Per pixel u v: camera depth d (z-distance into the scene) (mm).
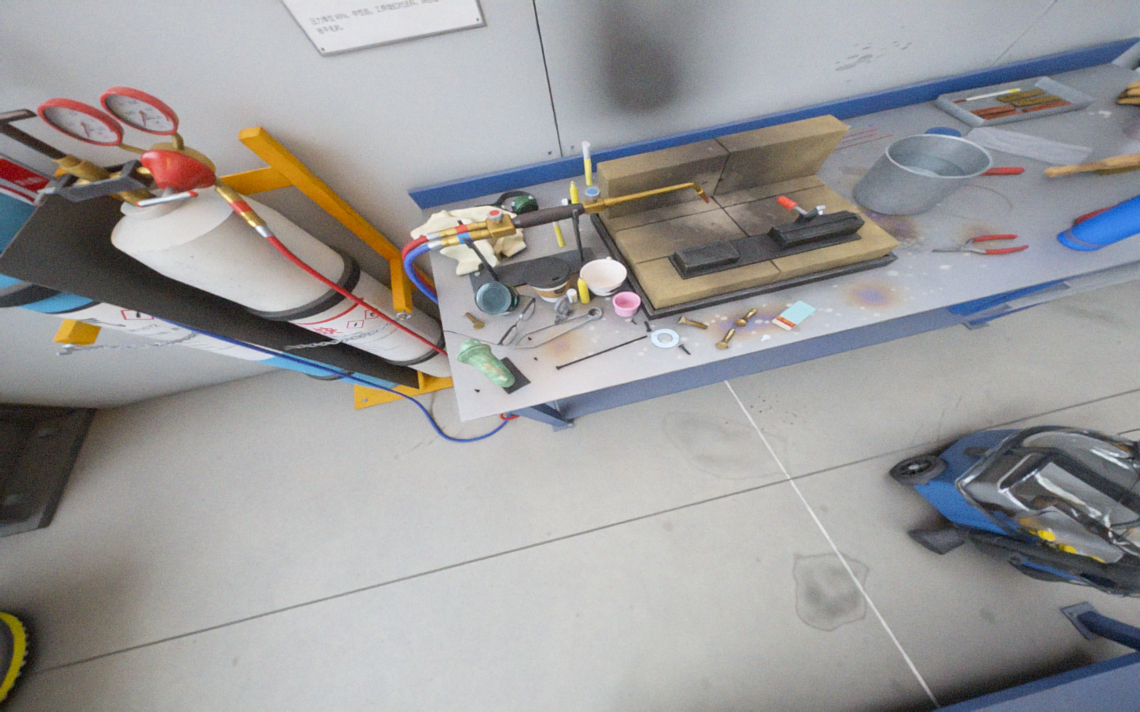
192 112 574
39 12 436
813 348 1249
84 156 598
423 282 665
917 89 855
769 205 665
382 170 757
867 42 739
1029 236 654
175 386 1508
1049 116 831
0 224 502
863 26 703
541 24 572
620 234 658
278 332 865
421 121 676
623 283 677
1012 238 648
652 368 579
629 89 714
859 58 771
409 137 701
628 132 813
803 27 677
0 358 1055
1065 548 799
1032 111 833
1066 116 826
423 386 1479
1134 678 775
